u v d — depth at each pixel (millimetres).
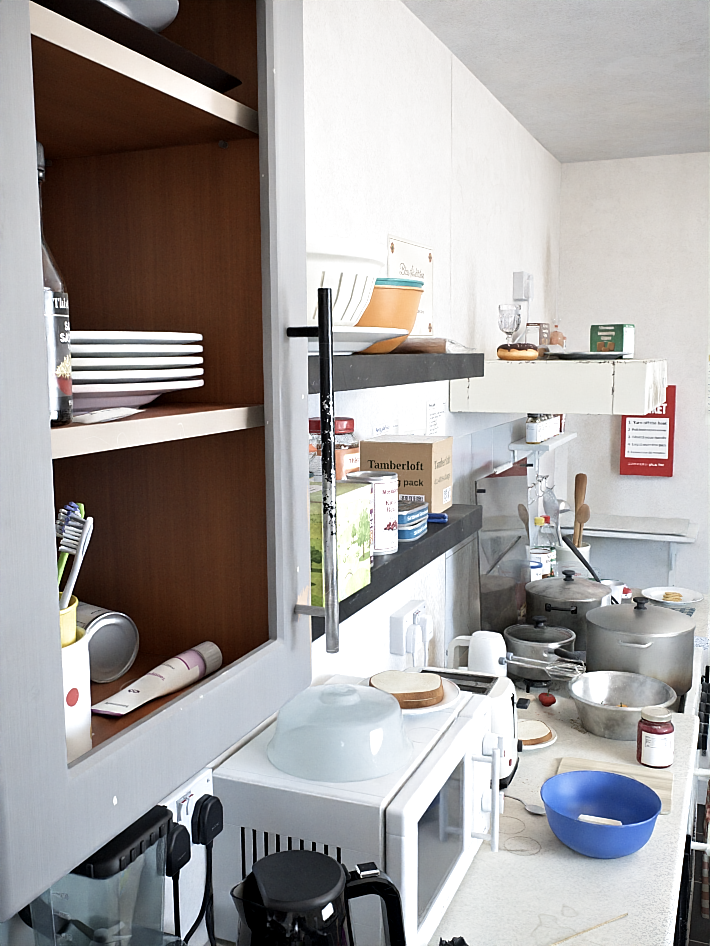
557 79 2432
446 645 2389
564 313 3599
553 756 1946
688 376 3456
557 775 1668
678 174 3384
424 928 1283
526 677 2394
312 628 1044
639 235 3460
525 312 3077
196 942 1308
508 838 1619
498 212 2689
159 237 847
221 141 803
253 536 849
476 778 1515
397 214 1922
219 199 819
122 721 742
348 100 1665
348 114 1668
